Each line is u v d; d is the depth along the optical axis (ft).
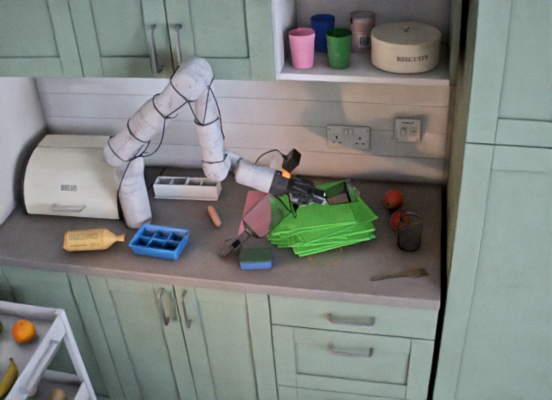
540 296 5.805
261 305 6.494
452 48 5.589
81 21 6.087
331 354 6.513
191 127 7.759
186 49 6.046
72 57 6.335
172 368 7.412
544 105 4.779
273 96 7.307
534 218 5.355
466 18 5.610
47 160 7.388
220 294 6.524
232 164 6.523
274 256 6.598
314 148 7.584
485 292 5.906
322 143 7.524
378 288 6.118
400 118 7.123
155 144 8.005
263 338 6.766
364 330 6.407
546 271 5.635
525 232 5.451
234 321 6.741
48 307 7.265
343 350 6.663
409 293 6.035
